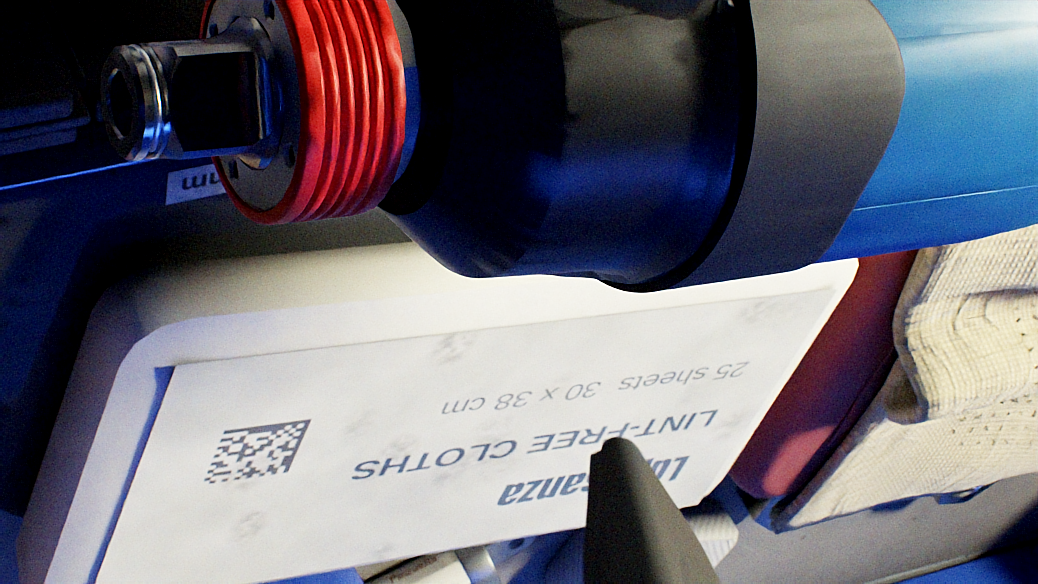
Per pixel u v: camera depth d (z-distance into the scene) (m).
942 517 0.997
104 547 0.564
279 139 0.255
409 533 0.625
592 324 0.582
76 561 0.567
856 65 0.268
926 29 0.273
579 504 0.655
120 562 0.571
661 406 0.632
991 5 0.279
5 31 0.498
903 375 0.716
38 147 0.487
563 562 0.855
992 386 0.706
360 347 0.544
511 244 0.264
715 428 0.656
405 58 0.256
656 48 0.257
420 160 0.266
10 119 0.476
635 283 0.287
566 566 0.853
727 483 0.878
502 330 0.565
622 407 0.622
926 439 0.764
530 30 0.253
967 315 0.702
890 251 0.301
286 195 0.254
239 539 0.588
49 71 0.492
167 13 0.525
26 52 0.495
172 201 0.516
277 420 0.552
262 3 0.254
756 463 0.747
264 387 0.539
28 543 0.573
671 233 0.271
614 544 0.148
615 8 0.255
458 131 0.256
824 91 0.266
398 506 0.611
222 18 0.264
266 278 0.529
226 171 0.269
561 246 0.266
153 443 0.537
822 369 0.712
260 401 0.543
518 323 0.567
